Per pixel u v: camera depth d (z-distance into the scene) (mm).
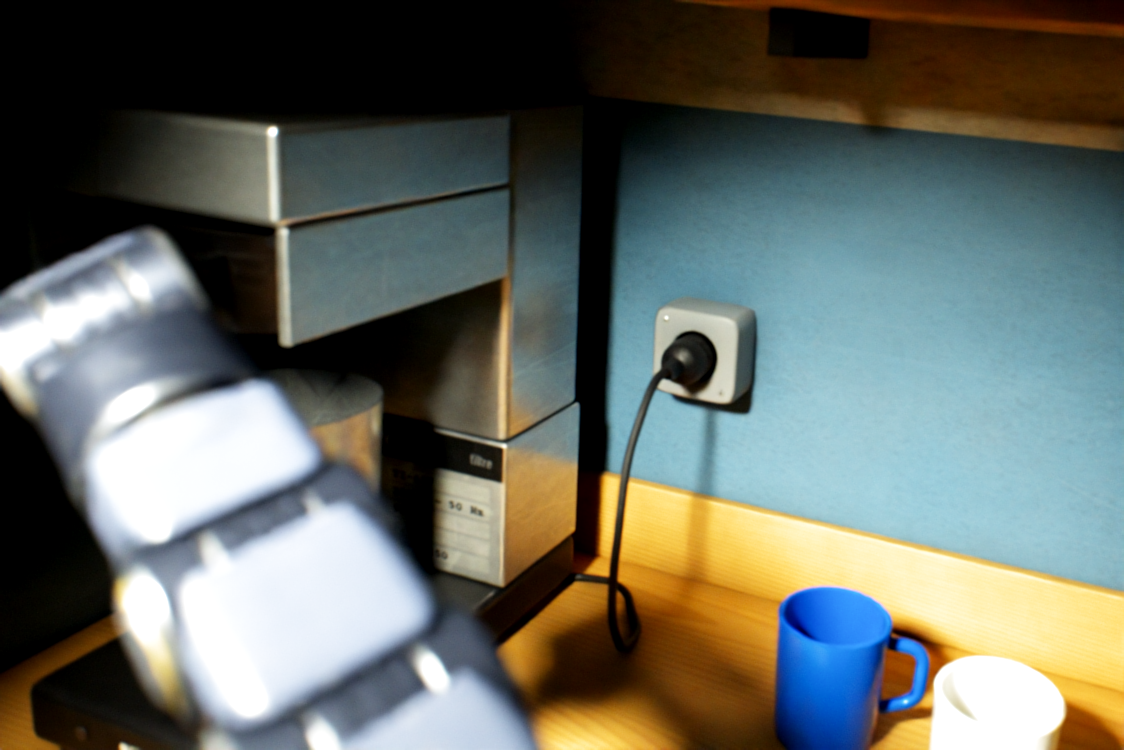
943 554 858
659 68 871
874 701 721
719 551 928
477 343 776
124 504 255
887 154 819
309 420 766
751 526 912
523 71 915
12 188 708
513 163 741
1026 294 803
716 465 926
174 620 236
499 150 718
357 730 224
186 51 818
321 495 265
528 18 904
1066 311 796
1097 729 779
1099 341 792
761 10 789
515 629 847
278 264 555
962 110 793
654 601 904
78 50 737
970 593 854
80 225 644
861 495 883
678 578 945
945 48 788
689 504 929
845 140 829
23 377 292
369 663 238
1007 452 833
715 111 861
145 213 668
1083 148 769
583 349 950
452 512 812
